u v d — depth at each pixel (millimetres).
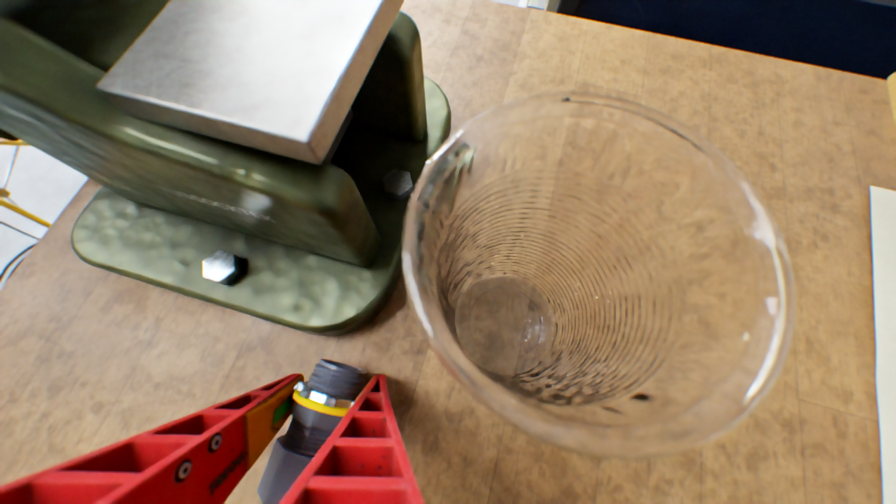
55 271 159
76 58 85
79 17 96
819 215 173
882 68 308
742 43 322
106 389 141
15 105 86
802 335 151
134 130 89
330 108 82
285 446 115
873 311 155
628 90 201
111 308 153
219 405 103
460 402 140
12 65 78
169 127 91
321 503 66
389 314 153
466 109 195
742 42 321
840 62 313
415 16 222
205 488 83
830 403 141
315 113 80
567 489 130
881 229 167
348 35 89
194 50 86
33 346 147
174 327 150
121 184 129
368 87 139
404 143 167
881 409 140
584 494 129
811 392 143
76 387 141
